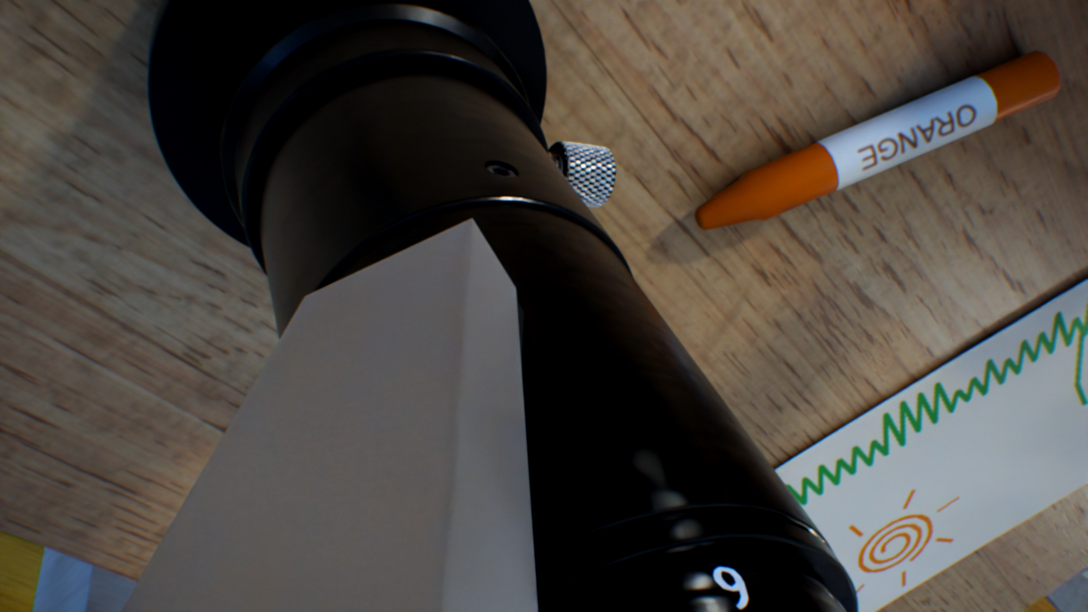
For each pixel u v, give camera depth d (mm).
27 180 149
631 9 167
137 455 186
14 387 169
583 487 51
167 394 181
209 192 128
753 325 225
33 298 160
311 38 102
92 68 143
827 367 244
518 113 105
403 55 96
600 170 125
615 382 58
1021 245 242
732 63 181
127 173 154
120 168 153
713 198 192
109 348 171
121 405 178
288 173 90
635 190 190
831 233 216
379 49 96
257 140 97
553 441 53
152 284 166
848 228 217
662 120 183
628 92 177
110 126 148
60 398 173
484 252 56
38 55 139
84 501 188
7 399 170
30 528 188
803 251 216
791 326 230
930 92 202
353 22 103
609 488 50
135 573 204
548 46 166
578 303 65
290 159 91
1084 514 342
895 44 191
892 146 192
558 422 55
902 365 254
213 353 179
